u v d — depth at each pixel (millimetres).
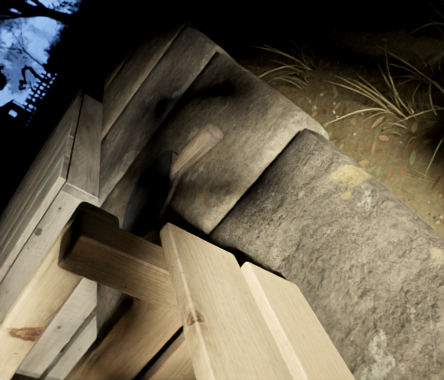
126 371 277
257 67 2259
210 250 241
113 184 862
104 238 191
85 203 207
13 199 1666
